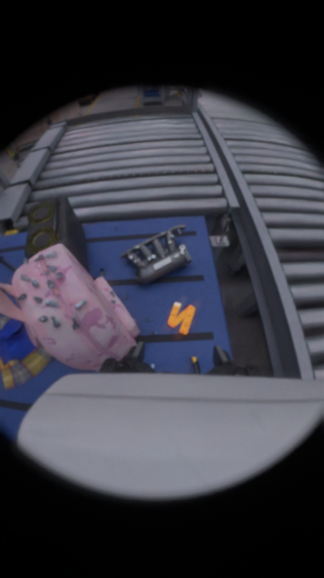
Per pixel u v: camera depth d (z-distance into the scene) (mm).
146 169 1130
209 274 629
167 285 620
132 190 1043
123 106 3157
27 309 260
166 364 518
